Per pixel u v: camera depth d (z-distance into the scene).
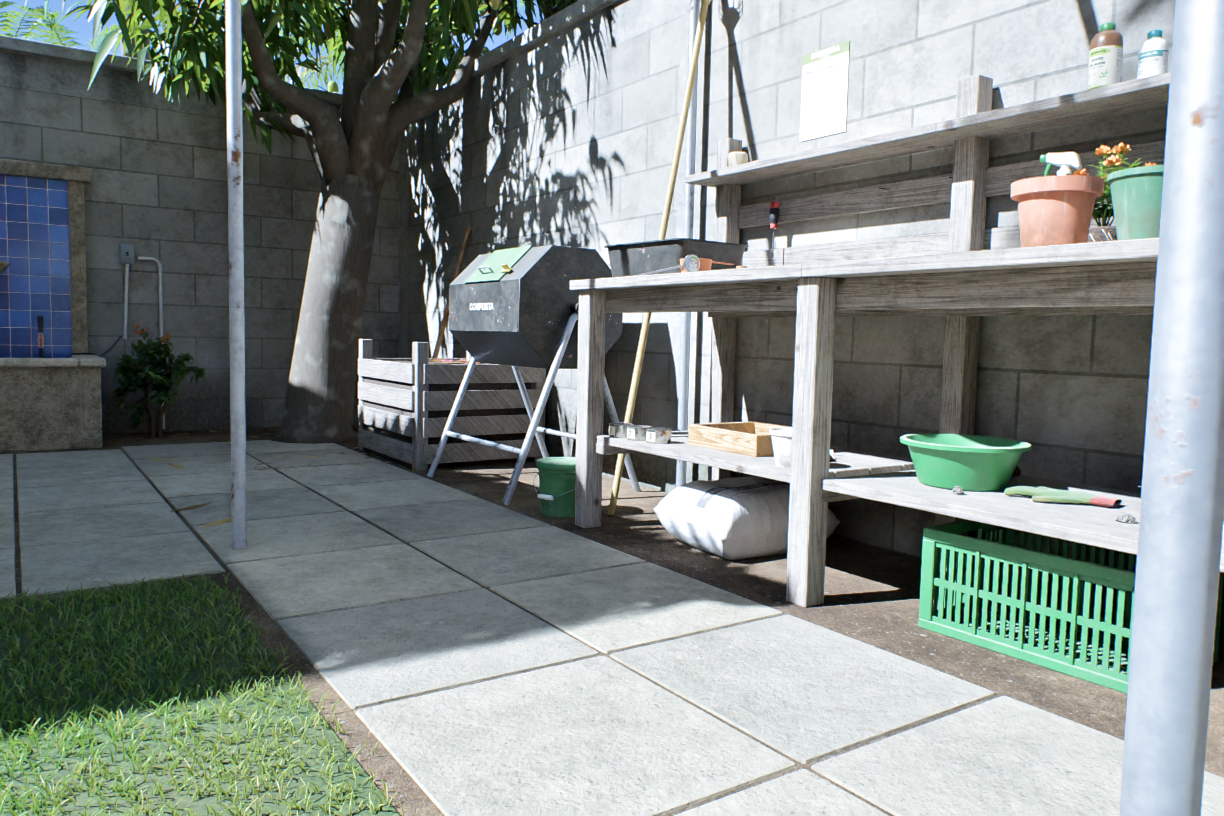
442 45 5.532
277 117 5.182
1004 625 1.933
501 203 5.048
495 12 5.212
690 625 2.063
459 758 1.396
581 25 4.304
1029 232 1.772
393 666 1.771
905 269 1.927
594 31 4.211
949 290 1.944
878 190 2.821
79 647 1.770
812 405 2.192
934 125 2.432
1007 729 1.544
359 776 1.333
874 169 2.875
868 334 2.912
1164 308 0.502
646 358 3.934
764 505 2.734
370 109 4.948
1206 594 0.498
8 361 4.538
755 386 3.361
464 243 5.355
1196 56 0.483
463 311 3.924
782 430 2.489
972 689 1.719
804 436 2.216
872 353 2.901
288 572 2.434
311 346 5.133
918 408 2.759
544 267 3.546
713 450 2.742
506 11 5.536
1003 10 2.491
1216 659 1.909
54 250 5.161
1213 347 0.486
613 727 1.518
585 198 4.314
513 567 2.537
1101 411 2.295
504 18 5.571
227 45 2.564
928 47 2.696
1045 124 2.323
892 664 1.842
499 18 5.568
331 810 1.237
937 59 2.671
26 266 5.091
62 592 2.221
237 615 2.062
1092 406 2.314
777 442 2.406
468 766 1.371
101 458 4.415
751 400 3.382
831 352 2.212
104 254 5.347
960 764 1.412
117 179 5.355
